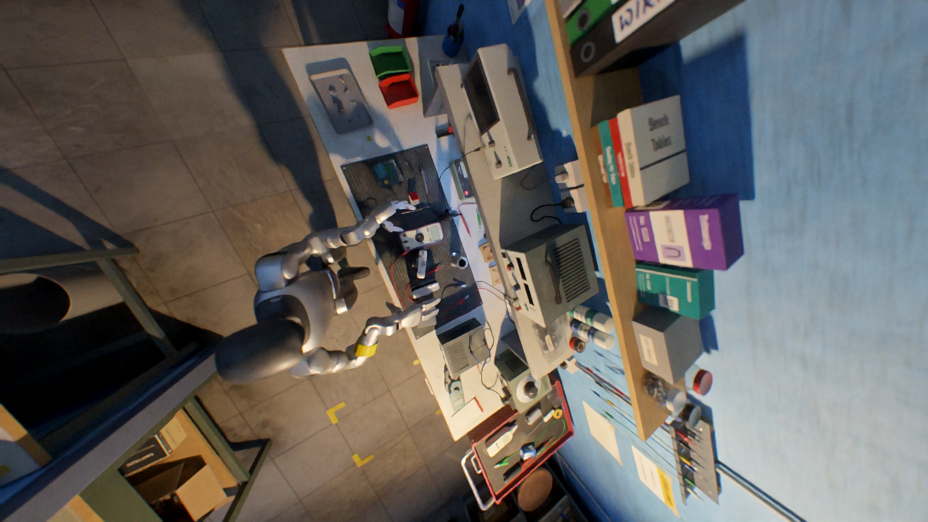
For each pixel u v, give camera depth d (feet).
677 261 1.567
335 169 2.908
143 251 4.168
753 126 1.322
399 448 6.285
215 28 4.286
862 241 1.155
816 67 1.091
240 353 1.408
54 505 2.103
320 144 5.048
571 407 4.795
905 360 1.173
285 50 2.629
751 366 1.762
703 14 1.159
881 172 1.048
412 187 3.274
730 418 2.044
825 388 1.459
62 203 3.778
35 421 3.713
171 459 3.809
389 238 3.210
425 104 3.257
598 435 4.226
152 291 4.253
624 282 1.815
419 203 3.329
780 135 1.252
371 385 5.870
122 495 2.766
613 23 1.184
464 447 7.065
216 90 4.360
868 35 0.965
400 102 3.000
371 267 5.645
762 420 1.832
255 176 4.675
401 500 6.428
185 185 4.304
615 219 1.718
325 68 2.784
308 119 4.930
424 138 3.290
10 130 3.534
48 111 3.652
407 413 6.291
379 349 5.873
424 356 3.553
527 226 2.831
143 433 2.878
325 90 2.794
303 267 5.112
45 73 3.612
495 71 1.955
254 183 4.679
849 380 1.360
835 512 1.645
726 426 2.101
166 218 4.245
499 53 1.955
